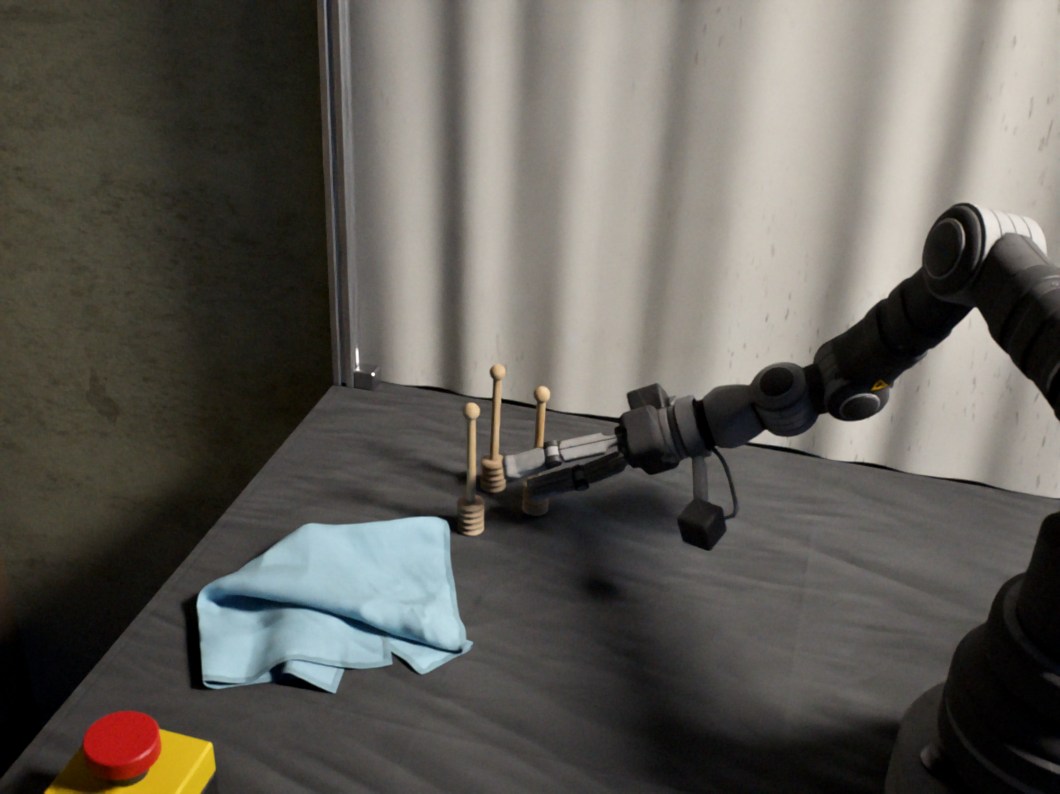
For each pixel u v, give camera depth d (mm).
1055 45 865
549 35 959
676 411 880
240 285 1192
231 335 1224
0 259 1258
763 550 951
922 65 895
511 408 1120
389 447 1058
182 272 1204
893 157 930
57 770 738
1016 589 673
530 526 968
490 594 895
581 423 1102
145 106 1127
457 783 742
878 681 829
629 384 1093
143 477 1347
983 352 986
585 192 1013
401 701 799
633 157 993
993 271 703
